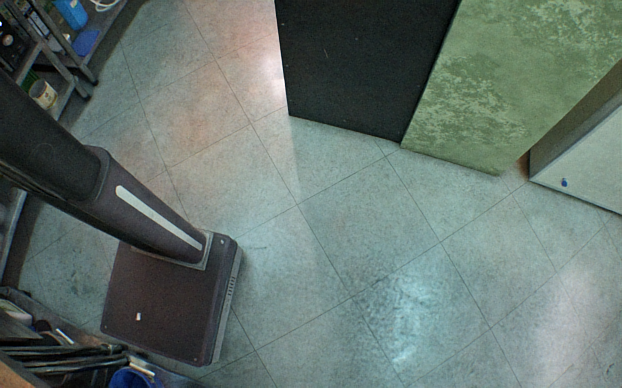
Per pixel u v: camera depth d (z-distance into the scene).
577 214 1.491
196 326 1.135
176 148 1.566
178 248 0.975
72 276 1.408
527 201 1.507
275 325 1.374
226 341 1.354
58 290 1.389
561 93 0.919
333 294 1.406
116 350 1.231
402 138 1.505
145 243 0.892
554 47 0.775
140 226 0.743
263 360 1.337
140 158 1.555
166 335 1.124
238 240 1.460
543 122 1.078
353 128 1.562
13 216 1.284
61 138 0.454
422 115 1.289
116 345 1.248
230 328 1.368
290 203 1.501
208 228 1.472
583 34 0.689
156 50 1.720
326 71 1.237
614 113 0.890
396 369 1.327
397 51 1.043
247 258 1.441
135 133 1.589
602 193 1.343
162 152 1.562
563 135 1.221
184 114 1.612
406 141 1.497
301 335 1.364
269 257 1.443
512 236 1.465
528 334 1.351
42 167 0.429
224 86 1.649
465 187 1.522
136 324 1.131
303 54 1.178
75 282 1.401
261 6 1.789
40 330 1.132
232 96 1.634
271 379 1.317
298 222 1.480
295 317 1.382
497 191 1.518
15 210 1.291
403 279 1.421
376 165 1.545
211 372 1.320
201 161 1.549
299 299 1.401
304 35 1.085
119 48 1.734
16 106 0.346
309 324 1.375
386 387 1.308
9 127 0.342
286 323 1.376
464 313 1.382
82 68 1.505
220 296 1.204
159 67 1.688
